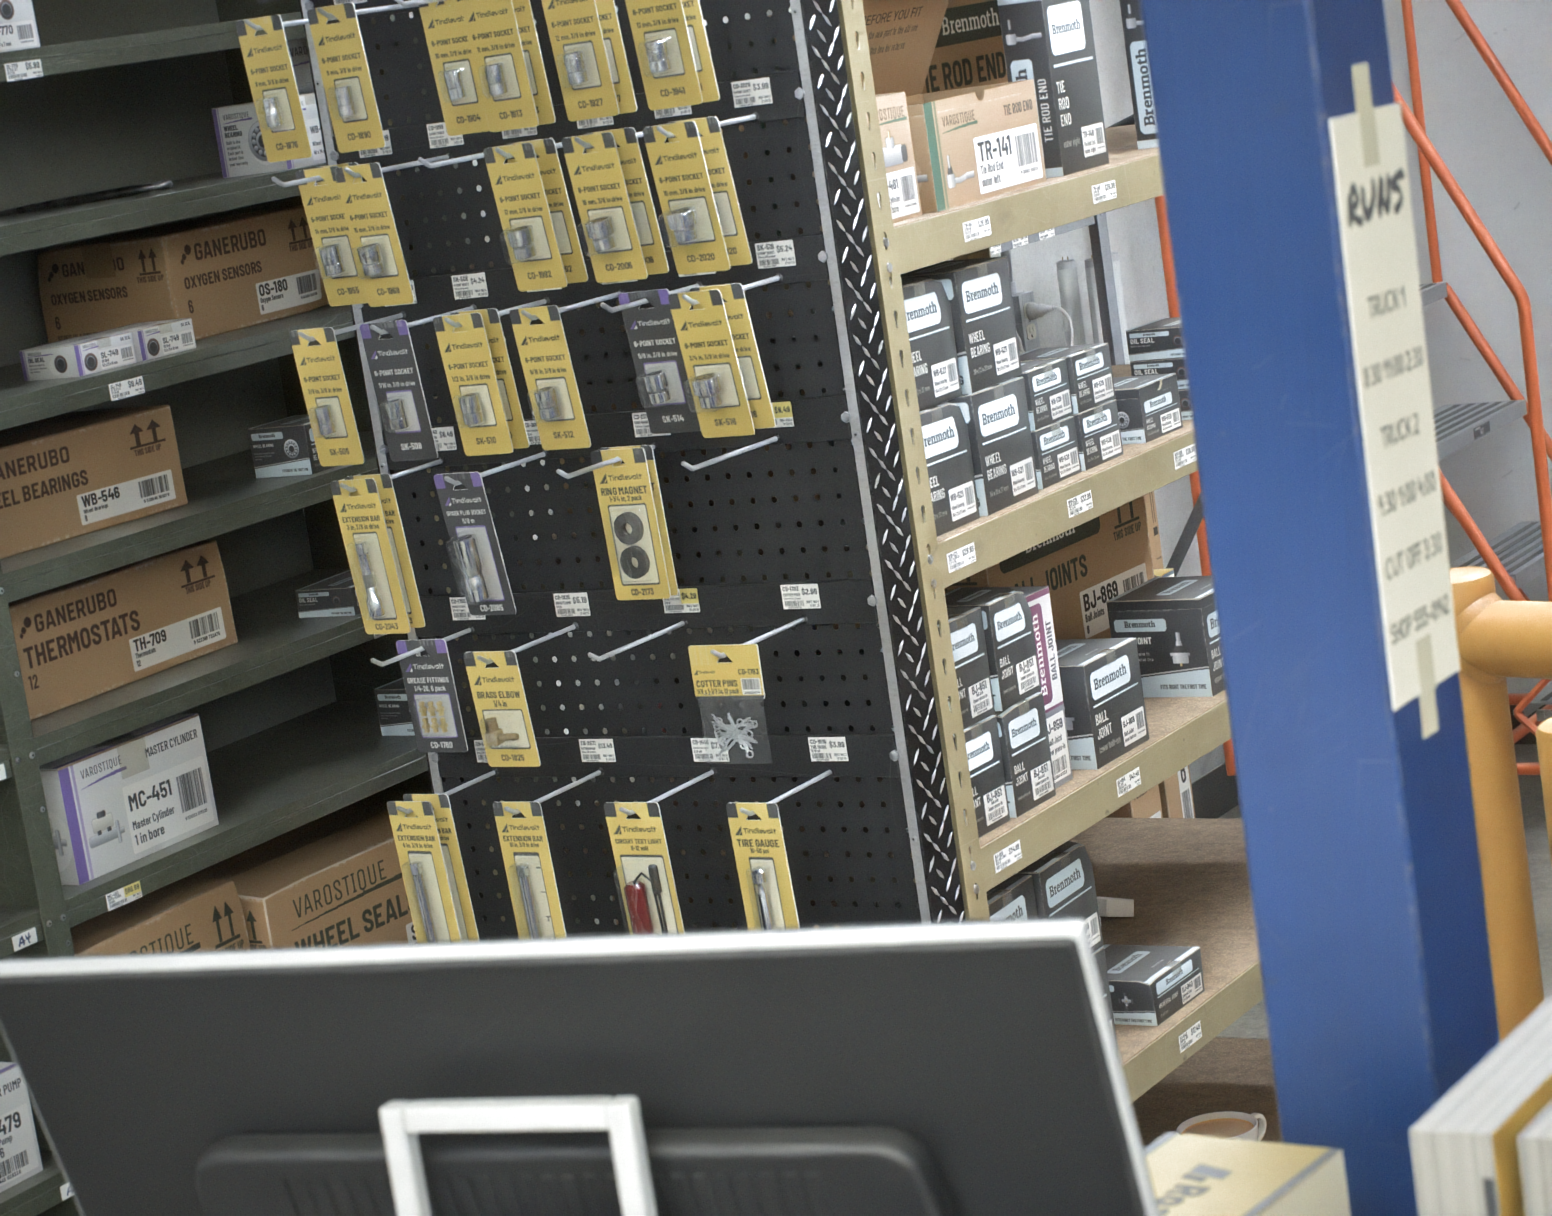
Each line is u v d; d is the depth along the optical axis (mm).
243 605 4448
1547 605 3525
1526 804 6760
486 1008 1383
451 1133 1419
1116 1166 1323
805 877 3401
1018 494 3528
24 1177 3753
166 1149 1484
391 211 3305
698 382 3128
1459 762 1701
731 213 3147
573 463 3439
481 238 3437
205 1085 1456
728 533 3355
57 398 3786
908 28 3574
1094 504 3639
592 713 3500
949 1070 1324
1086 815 3606
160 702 3913
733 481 3338
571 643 3494
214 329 4156
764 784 3402
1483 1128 1372
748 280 3268
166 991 1434
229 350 4025
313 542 4659
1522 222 6970
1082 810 3599
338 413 3403
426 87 3431
